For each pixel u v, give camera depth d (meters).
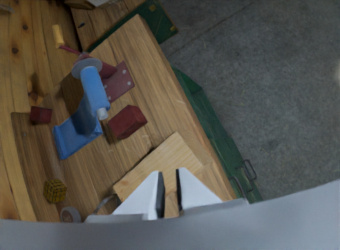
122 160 0.581
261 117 1.268
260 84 1.282
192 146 0.433
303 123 1.157
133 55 0.590
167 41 1.574
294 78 1.193
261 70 1.283
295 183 1.150
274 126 1.232
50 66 1.073
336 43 1.076
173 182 0.418
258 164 1.256
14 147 0.683
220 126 1.263
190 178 0.090
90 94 0.465
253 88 1.299
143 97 0.566
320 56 1.124
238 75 1.343
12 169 0.635
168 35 1.503
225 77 1.378
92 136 0.610
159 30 1.407
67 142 0.658
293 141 1.177
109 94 0.607
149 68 0.564
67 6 1.544
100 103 0.460
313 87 1.140
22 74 0.868
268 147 1.238
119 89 0.593
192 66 1.478
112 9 1.176
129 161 0.571
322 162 1.090
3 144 0.645
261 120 1.267
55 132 0.659
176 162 0.418
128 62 0.595
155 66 0.557
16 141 0.685
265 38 1.278
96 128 0.593
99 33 1.200
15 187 0.612
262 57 1.283
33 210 0.623
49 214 0.654
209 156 0.475
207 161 0.438
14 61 0.850
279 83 1.232
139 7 1.133
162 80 0.546
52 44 1.169
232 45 1.369
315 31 1.137
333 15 1.079
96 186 0.616
